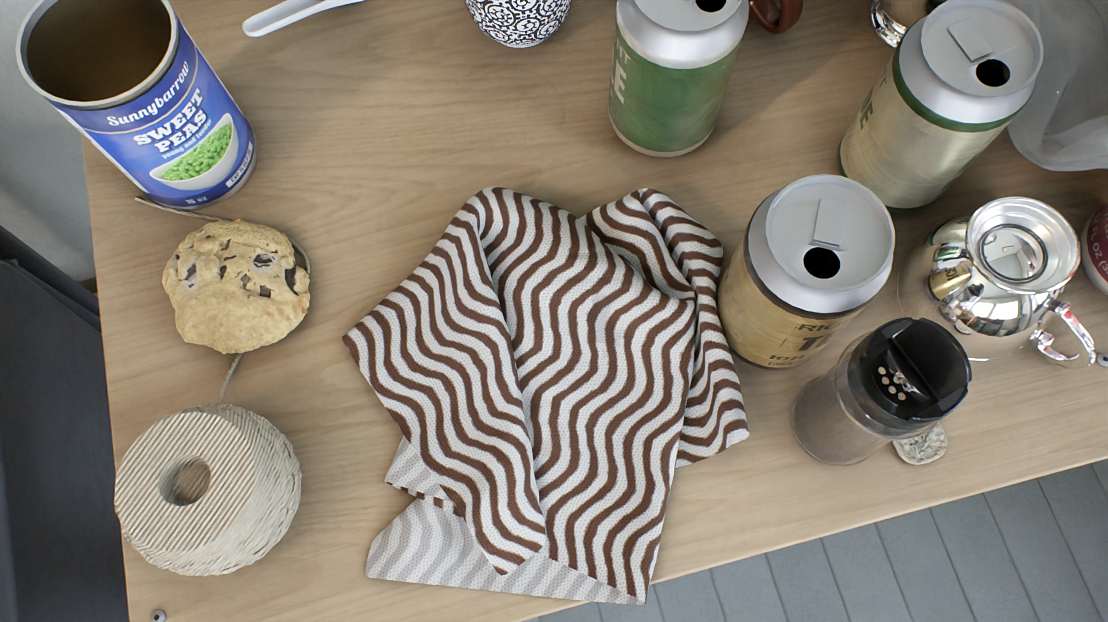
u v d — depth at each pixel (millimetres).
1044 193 506
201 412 404
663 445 447
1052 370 472
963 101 394
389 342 471
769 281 373
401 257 496
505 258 468
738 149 517
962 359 336
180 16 551
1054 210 428
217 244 475
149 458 397
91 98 471
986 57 399
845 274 366
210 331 463
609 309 455
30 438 578
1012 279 427
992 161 513
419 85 533
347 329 483
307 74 536
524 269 461
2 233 651
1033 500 1233
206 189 491
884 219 372
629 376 460
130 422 467
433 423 455
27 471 562
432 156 517
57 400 637
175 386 473
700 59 414
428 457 449
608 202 507
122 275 494
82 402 685
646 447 450
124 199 510
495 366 450
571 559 440
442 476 445
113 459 722
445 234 471
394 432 464
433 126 524
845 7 549
